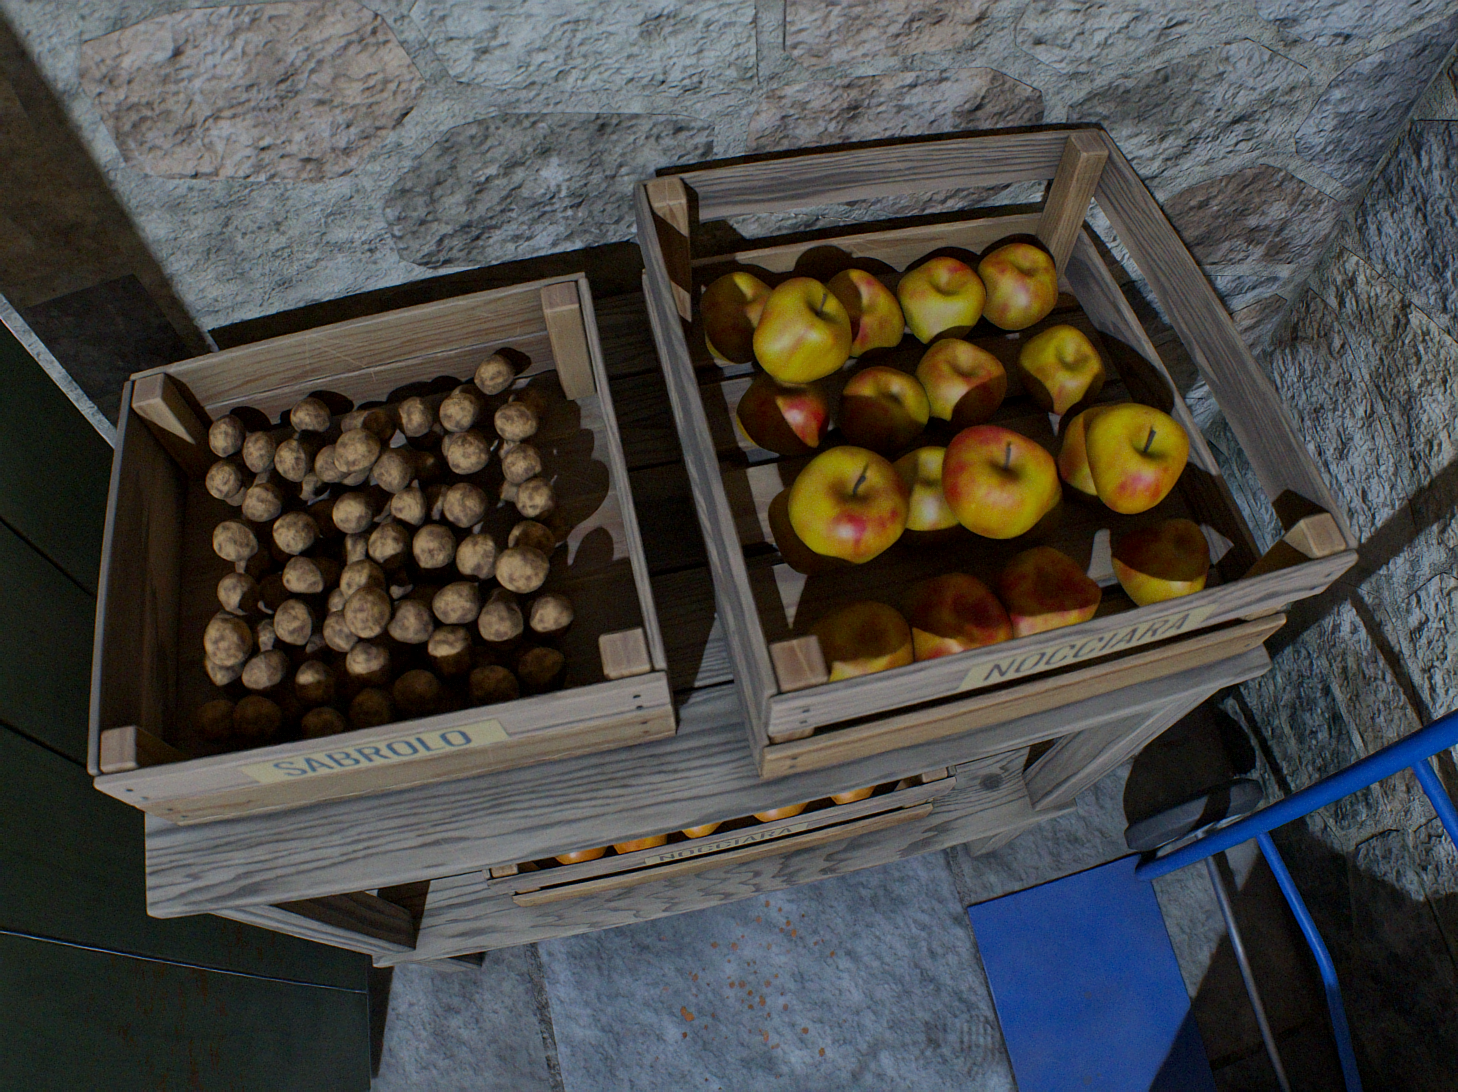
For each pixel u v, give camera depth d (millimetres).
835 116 667
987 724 593
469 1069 1124
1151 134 732
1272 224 871
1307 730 1121
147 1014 651
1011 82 665
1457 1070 879
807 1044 1146
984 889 1239
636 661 501
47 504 626
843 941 1210
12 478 584
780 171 639
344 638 558
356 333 624
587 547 648
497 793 577
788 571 640
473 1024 1153
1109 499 572
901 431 637
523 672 551
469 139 612
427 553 584
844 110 663
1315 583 505
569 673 605
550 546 595
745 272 721
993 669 477
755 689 482
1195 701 691
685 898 959
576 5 539
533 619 563
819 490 532
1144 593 593
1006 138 652
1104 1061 1117
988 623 558
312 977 989
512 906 953
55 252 584
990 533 563
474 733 504
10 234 557
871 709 489
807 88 640
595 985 1182
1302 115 742
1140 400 691
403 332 635
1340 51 679
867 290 687
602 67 585
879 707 489
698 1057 1138
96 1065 572
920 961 1195
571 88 596
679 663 618
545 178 659
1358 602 991
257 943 872
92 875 619
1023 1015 1152
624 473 556
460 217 670
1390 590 935
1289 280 969
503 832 565
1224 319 567
